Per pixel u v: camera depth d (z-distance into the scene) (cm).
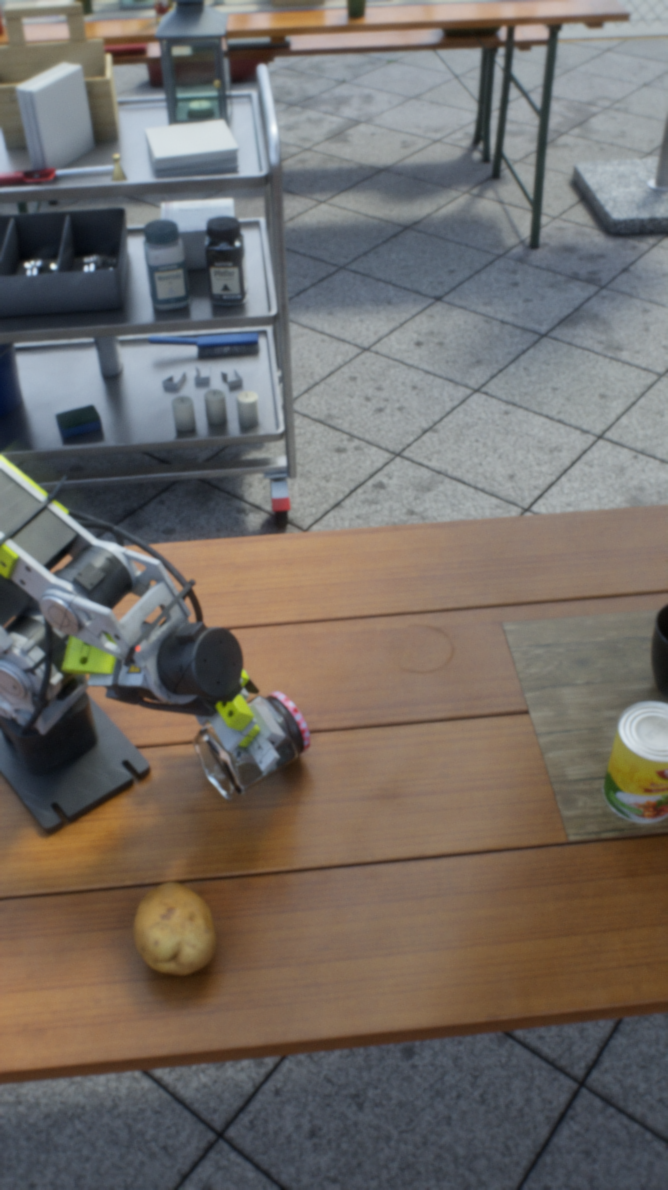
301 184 424.2
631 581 135.7
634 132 461.6
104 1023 94.3
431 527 144.2
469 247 380.1
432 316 343.7
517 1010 94.6
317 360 324.7
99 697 122.7
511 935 100.0
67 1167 157.1
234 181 205.7
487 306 348.0
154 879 105.0
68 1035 93.5
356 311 346.9
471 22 324.1
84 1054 92.2
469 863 105.8
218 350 274.9
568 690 122.2
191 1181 155.5
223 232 221.1
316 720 119.7
